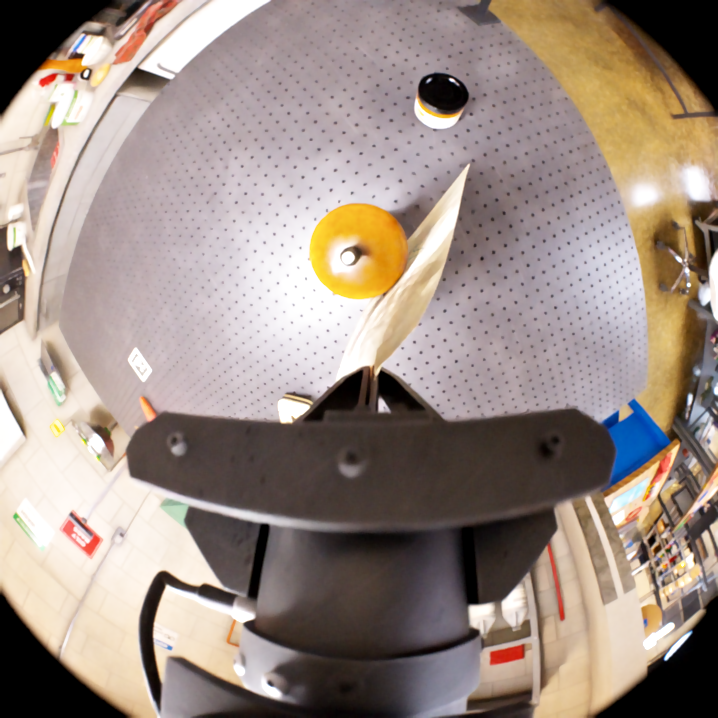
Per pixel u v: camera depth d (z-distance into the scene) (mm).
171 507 1091
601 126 654
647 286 1002
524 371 482
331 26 218
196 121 326
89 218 430
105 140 401
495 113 280
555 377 477
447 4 153
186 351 573
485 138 308
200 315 522
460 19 175
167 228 438
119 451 1154
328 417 57
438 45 225
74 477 780
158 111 302
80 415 982
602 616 350
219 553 54
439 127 304
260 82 290
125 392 706
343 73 279
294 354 533
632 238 312
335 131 337
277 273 462
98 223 437
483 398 522
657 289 982
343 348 512
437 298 458
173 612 804
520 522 56
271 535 56
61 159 289
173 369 608
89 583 473
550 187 322
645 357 411
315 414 97
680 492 1792
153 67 274
